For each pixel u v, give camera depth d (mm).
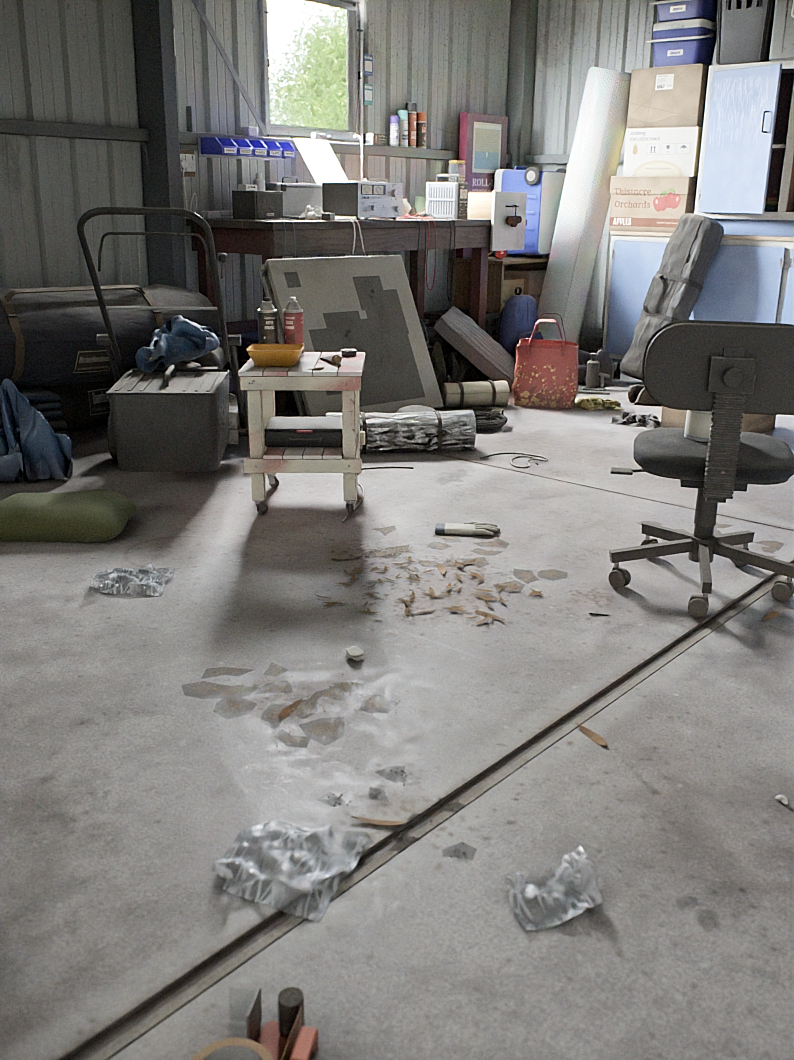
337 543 2995
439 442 4056
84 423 4387
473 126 6194
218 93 4913
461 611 2514
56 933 1401
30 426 3546
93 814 1671
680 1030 1253
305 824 1652
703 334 2302
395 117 5785
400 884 1511
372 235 4972
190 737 1912
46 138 4304
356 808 1698
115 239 4676
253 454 3169
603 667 2224
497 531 3096
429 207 5545
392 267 4763
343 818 1670
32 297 3928
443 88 6138
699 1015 1276
